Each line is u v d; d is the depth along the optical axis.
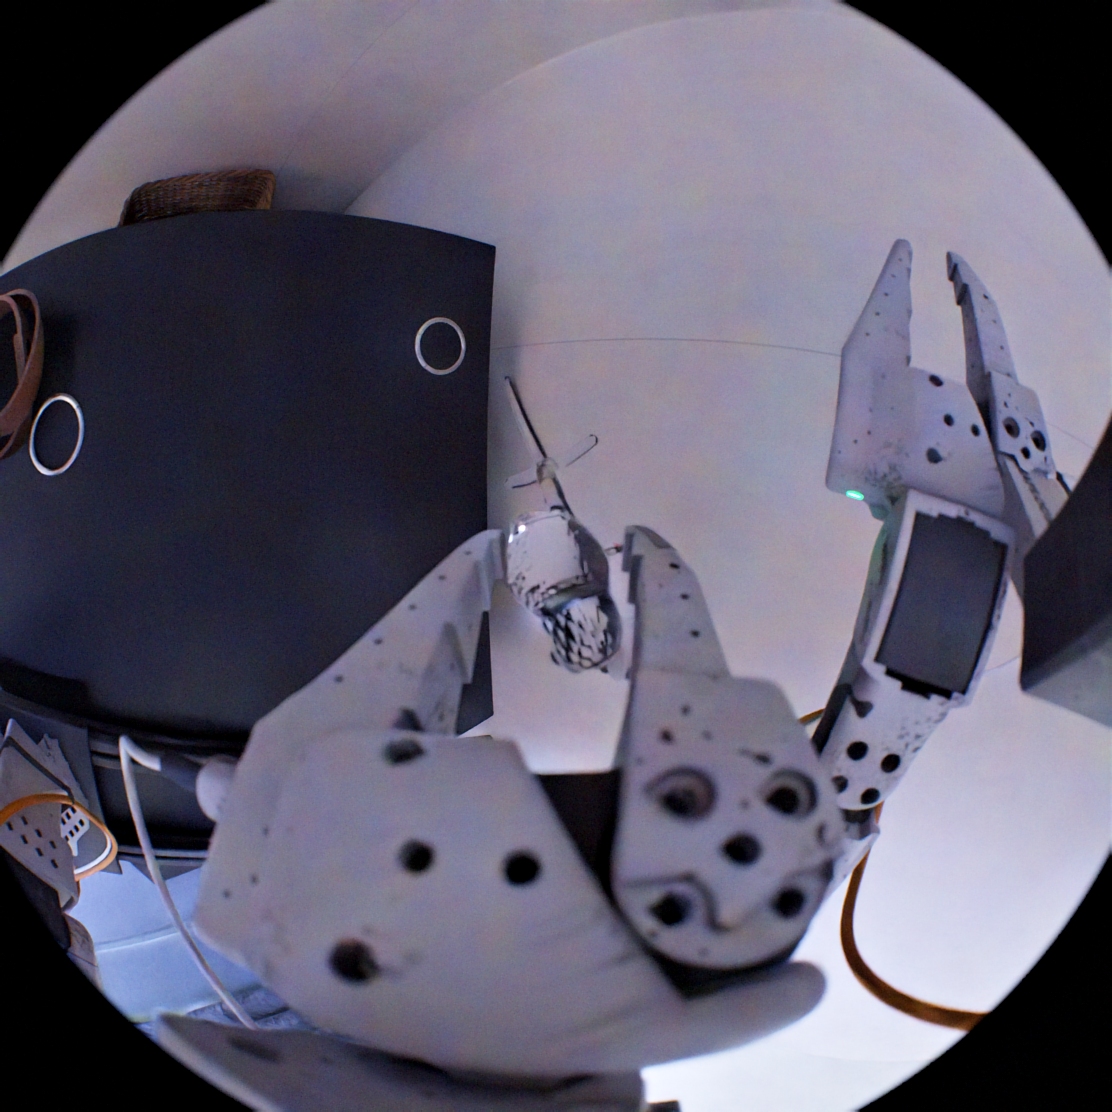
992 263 0.074
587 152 0.219
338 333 0.180
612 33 0.125
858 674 0.074
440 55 0.152
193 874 0.496
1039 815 0.082
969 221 0.071
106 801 0.099
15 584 0.056
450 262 0.212
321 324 0.170
